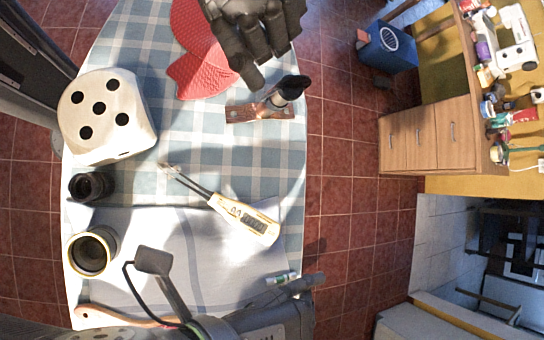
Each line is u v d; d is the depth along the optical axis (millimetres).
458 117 970
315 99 1405
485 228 1949
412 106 1768
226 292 310
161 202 286
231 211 294
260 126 340
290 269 348
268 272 334
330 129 1435
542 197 846
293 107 361
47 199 856
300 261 355
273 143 346
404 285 1670
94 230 239
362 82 1562
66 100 174
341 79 1491
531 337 797
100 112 187
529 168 860
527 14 831
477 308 2325
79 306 225
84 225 246
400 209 1653
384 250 1580
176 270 287
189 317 143
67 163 242
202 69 307
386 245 1588
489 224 1998
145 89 282
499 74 926
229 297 311
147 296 270
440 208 1877
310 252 1350
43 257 826
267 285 317
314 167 1380
